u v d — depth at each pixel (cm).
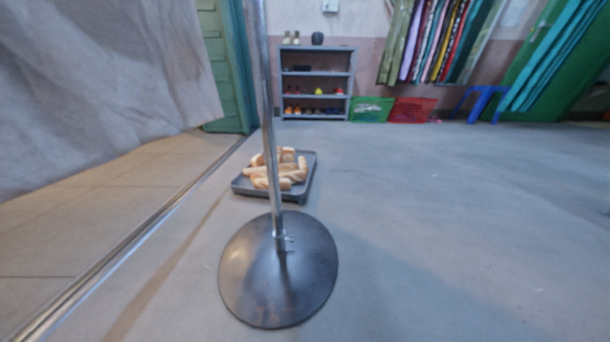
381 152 113.6
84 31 26.3
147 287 36.7
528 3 172.8
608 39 175.3
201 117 54.4
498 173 88.1
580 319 32.7
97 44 27.8
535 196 69.7
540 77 158.6
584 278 39.8
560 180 82.3
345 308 33.7
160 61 37.0
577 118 239.2
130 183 74.3
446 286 37.7
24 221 53.4
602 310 34.0
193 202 63.1
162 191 69.2
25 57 19.7
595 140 148.0
